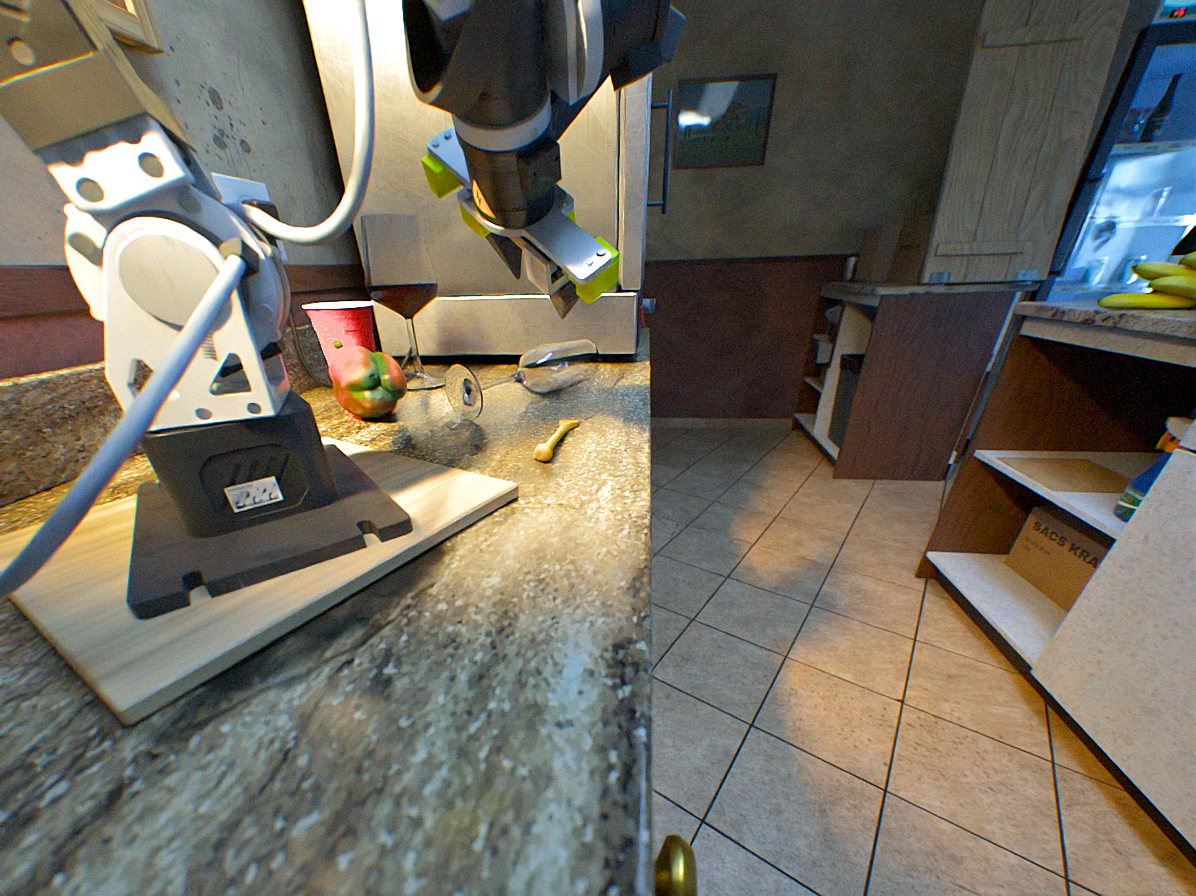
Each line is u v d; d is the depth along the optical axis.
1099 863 0.922
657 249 2.875
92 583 0.236
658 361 3.201
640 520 0.301
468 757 0.158
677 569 1.847
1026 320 1.295
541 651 0.201
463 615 0.223
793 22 2.318
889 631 1.511
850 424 2.398
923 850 0.952
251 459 0.252
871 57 2.344
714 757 1.143
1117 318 1.014
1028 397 1.397
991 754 1.129
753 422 3.322
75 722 0.176
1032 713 1.225
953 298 2.071
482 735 0.166
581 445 0.429
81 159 0.184
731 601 1.664
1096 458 1.402
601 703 0.176
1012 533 1.615
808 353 3.038
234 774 0.155
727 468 2.729
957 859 0.936
